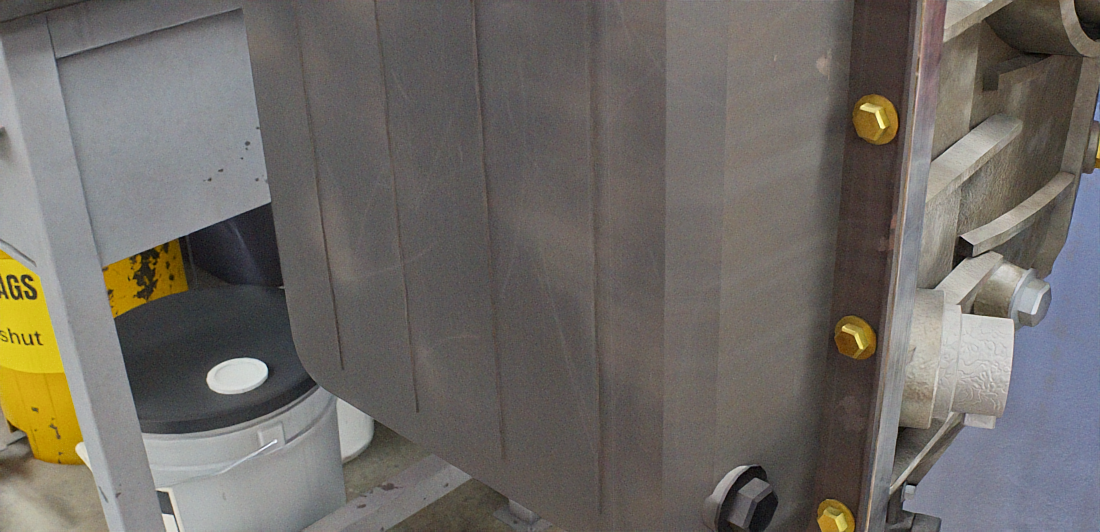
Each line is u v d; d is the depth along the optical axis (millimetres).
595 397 409
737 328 380
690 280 366
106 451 1123
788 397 415
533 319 417
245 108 1137
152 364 1379
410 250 454
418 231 446
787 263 386
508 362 437
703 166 348
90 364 1081
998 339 436
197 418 1272
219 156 1133
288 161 492
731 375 387
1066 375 1153
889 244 377
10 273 1663
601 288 387
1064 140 534
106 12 990
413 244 451
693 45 330
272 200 513
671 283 366
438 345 465
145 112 1060
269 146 498
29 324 1703
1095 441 1156
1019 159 495
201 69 1088
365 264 480
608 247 377
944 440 592
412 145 428
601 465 422
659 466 400
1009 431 1224
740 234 364
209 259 2365
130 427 1135
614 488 422
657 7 327
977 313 521
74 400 1120
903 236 382
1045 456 1203
